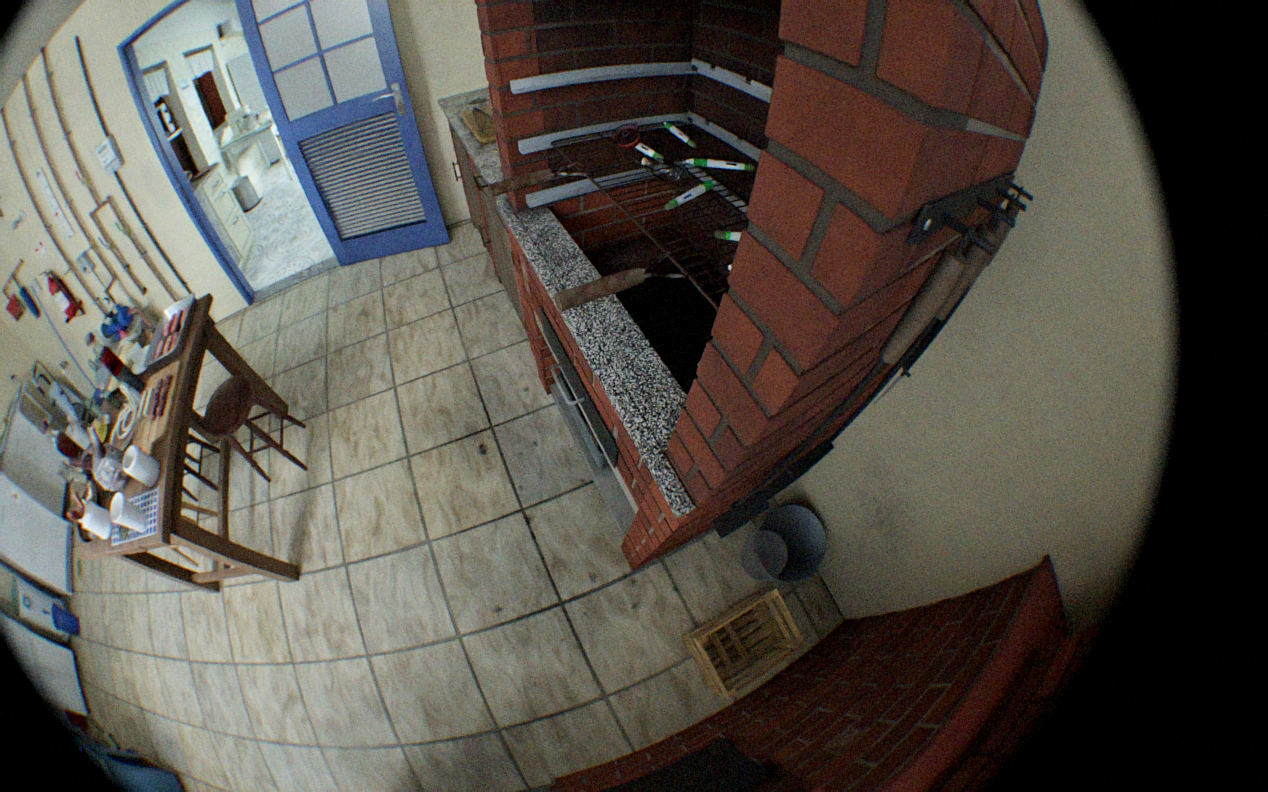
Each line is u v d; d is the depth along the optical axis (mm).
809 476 1064
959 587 451
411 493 1433
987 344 415
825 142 162
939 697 205
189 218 1665
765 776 328
